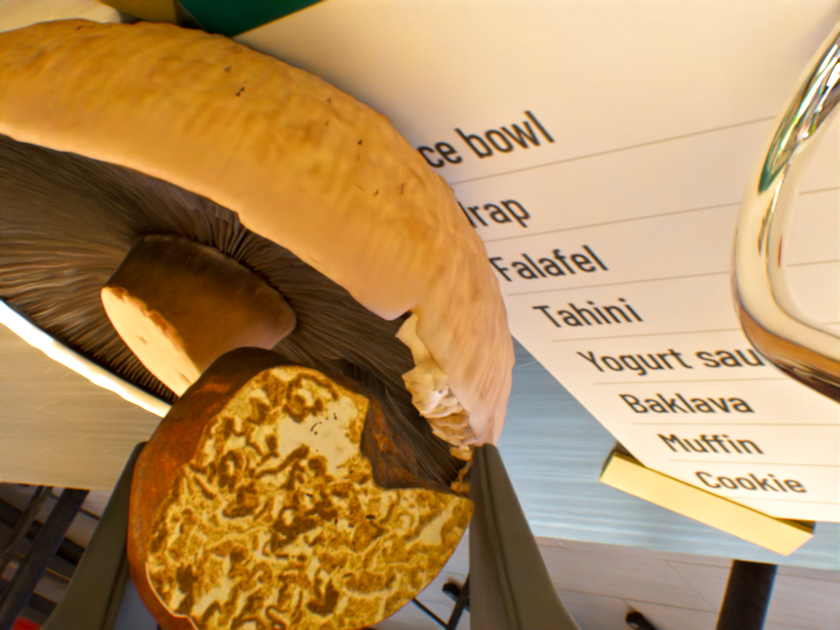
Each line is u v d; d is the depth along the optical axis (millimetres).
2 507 5625
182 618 137
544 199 202
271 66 173
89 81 163
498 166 199
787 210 135
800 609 2884
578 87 174
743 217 135
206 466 139
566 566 3302
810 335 106
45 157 178
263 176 157
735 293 126
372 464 154
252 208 155
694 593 3084
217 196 155
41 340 239
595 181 192
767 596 1749
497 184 203
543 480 313
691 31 157
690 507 287
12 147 179
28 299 232
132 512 140
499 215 211
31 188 196
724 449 255
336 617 147
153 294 189
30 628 5609
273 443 144
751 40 154
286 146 160
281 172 159
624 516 312
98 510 5049
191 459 138
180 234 195
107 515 148
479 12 169
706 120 170
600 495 307
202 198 166
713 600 3068
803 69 155
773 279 124
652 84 168
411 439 212
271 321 198
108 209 196
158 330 188
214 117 160
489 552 150
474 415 182
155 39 172
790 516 270
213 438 140
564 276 220
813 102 138
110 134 157
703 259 199
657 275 208
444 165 204
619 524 319
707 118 169
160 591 134
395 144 176
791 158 137
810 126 138
